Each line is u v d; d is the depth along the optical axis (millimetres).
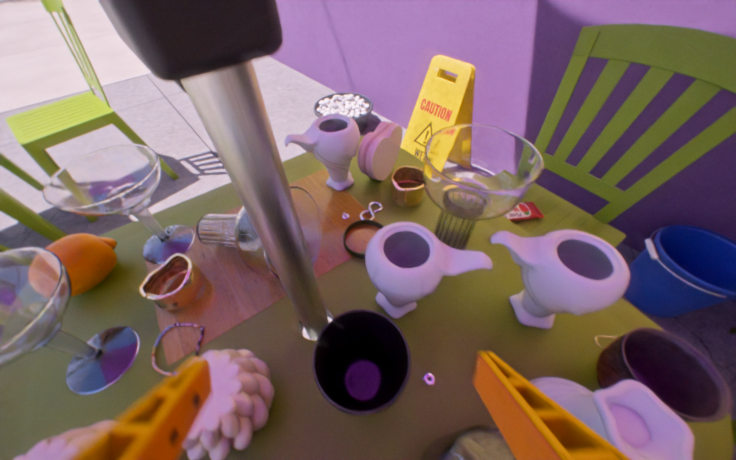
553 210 819
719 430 265
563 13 1025
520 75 1238
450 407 284
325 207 479
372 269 271
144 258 422
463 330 335
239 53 104
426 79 1271
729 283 939
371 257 272
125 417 63
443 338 330
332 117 449
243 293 377
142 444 57
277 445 269
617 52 660
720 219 981
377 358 303
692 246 1018
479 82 1395
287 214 183
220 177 1680
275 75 2688
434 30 1439
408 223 291
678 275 892
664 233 1007
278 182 163
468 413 281
